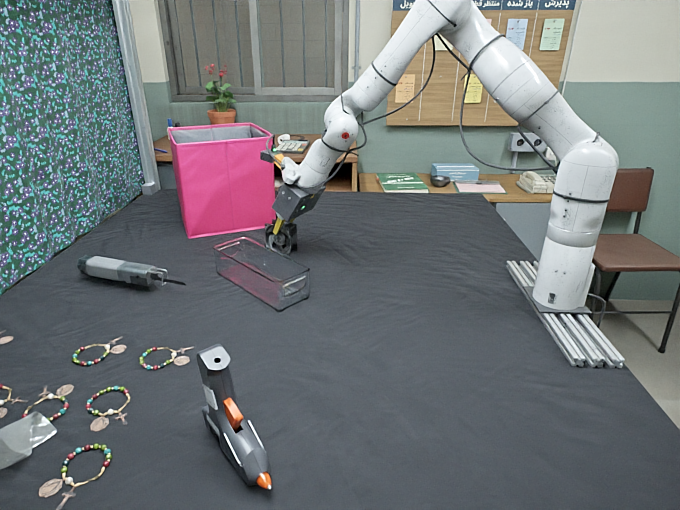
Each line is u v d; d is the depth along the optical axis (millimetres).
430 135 2244
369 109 969
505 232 1350
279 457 619
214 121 2105
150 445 638
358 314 945
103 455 623
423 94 2124
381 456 620
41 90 1153
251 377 768
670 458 616
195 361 807
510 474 594
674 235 2420
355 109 1017
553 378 763
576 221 833
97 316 940
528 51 2028
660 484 579
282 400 718
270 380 761
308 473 596
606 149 789
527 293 974
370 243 1279
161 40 2125
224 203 1311
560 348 833
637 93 2122
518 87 820
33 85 1120
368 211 1522
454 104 2138
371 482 583
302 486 578
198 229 1311
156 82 2186
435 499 561
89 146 1375
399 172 2331
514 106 839
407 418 683
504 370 782
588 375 770
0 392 736
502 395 727
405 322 917
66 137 1255
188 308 968
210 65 2022
